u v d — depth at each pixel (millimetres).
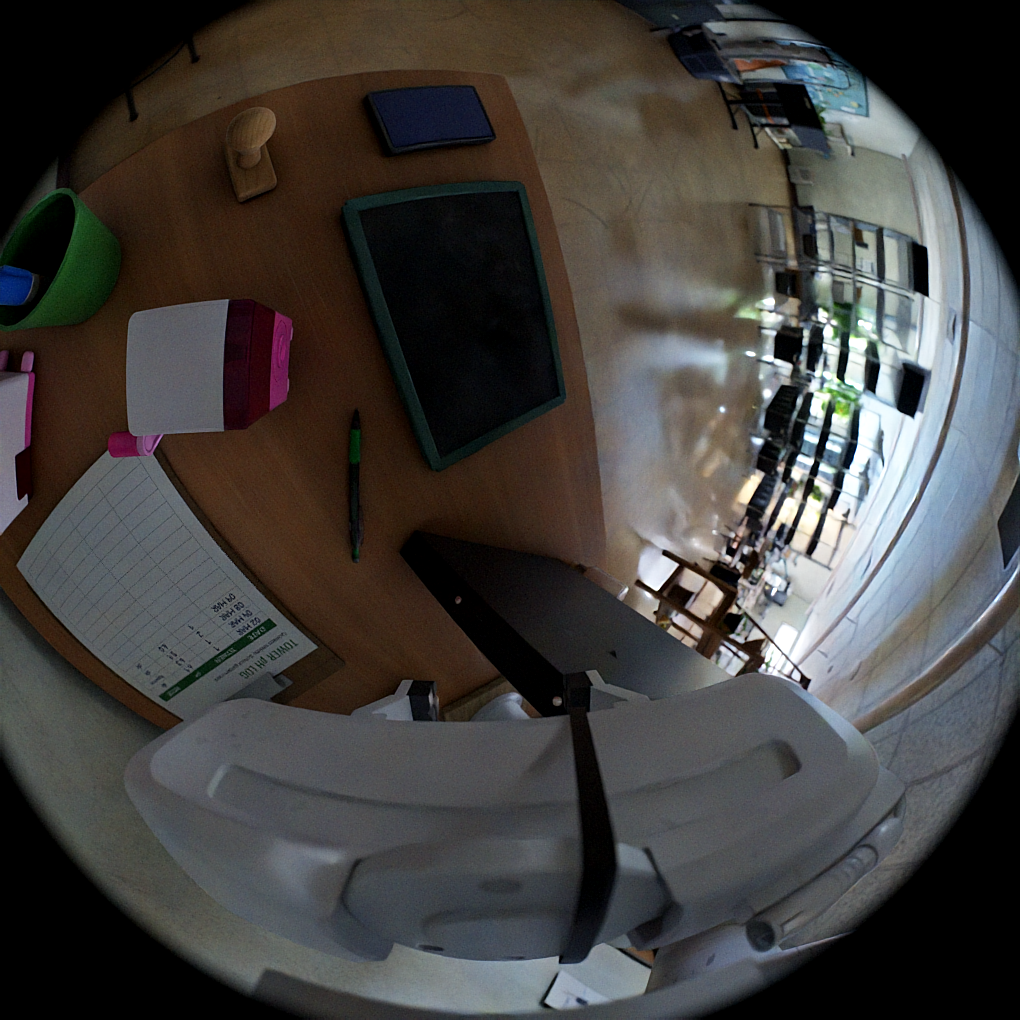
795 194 2998
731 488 4004
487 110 185
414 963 143
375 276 211
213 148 89
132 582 172
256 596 256
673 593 2785
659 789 54
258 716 79
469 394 305
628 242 1319
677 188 1353
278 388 178
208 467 201
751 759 53
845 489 5710
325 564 296
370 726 84
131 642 176
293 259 181
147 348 89
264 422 219
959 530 1067
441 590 286
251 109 62
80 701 121
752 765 50
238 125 65
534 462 409
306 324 210
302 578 285
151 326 86
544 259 303
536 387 348
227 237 141
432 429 297
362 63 366
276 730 74
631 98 877
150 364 93
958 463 1235
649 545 2729
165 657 204
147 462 163
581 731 75
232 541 232
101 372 116
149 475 167
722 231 1808
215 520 217
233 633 250
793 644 7384
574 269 1215
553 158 913
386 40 318
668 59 736
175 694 216
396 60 406
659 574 3237
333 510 283
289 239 171
